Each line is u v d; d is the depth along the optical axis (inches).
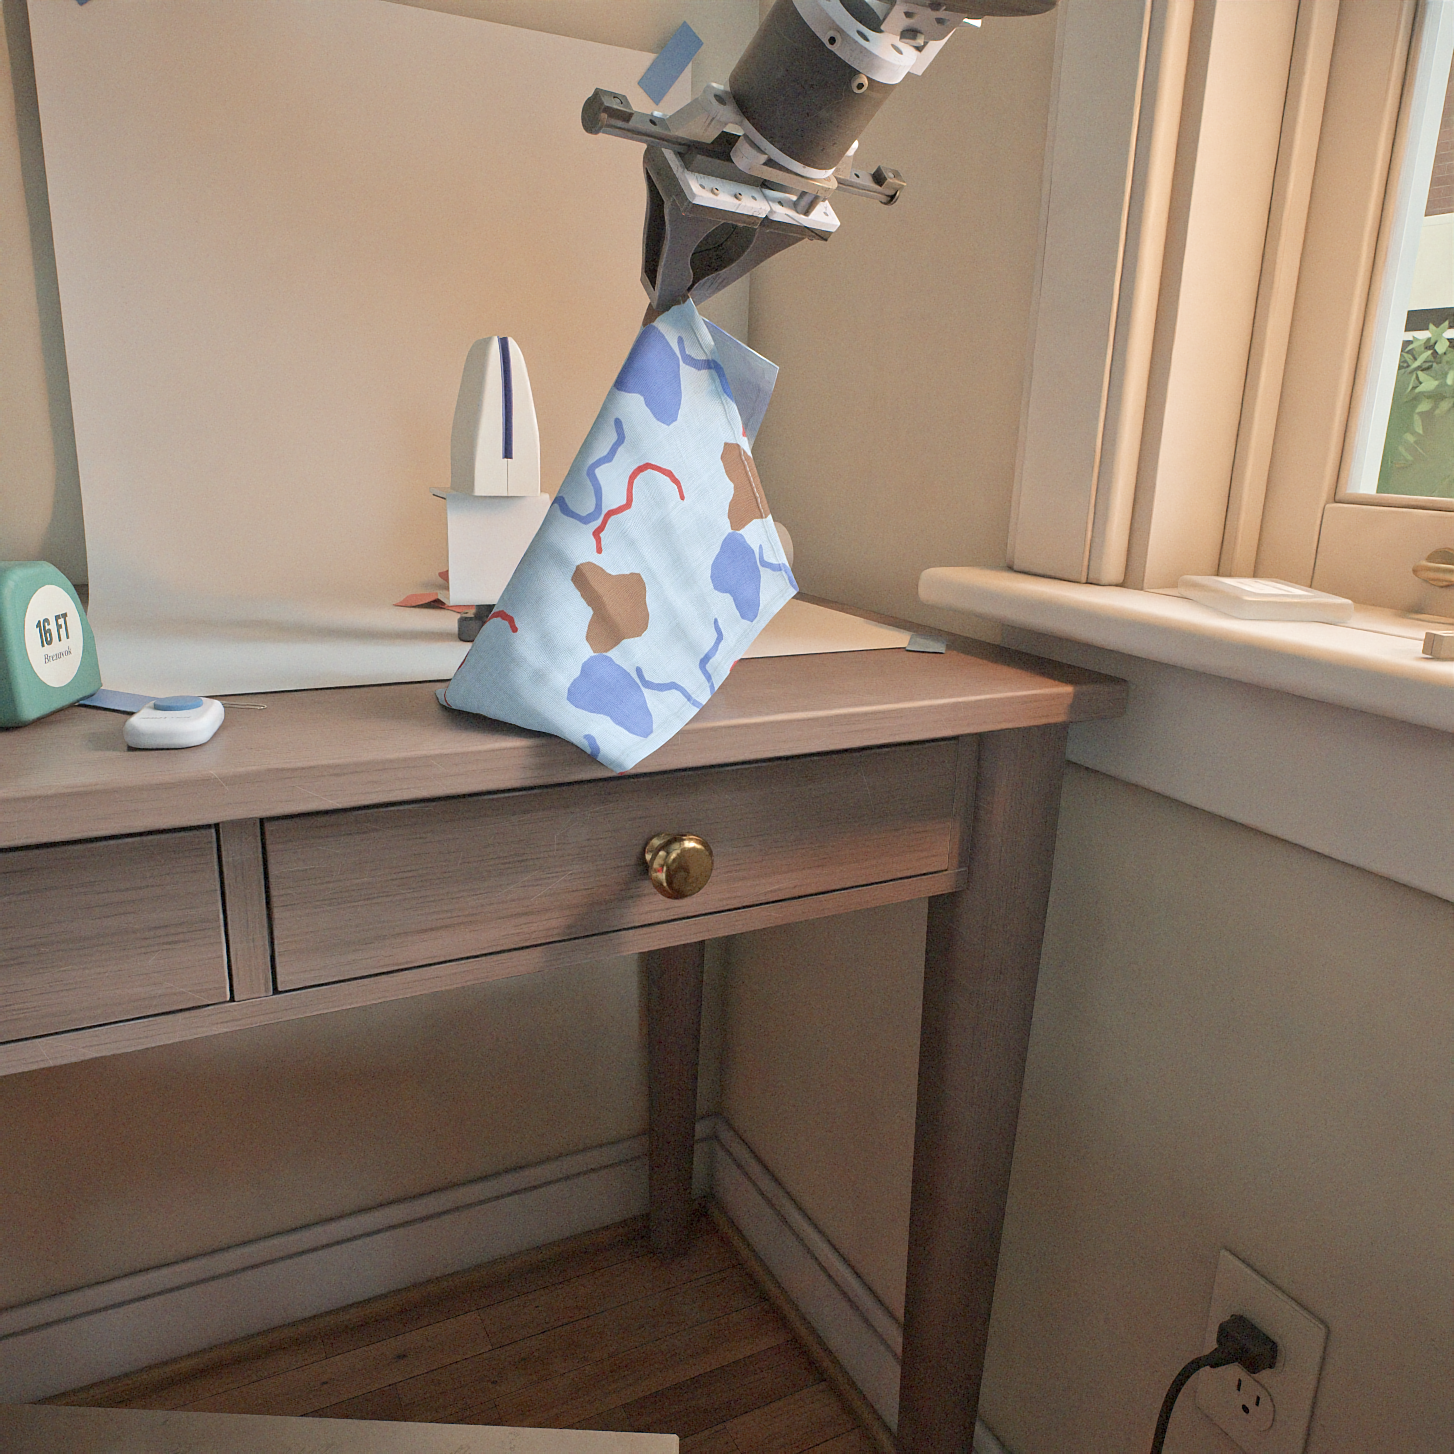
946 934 27.81
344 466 36.76
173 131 32.50
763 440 42.59
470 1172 46.23
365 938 20.27
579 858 21.86
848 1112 41.48
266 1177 42.24
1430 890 20.96
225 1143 41.20
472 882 20.96
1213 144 24.90
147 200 32.61
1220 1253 26.67
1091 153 26.18
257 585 33.82
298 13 33.20
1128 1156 29.26
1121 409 26.30
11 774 16.50
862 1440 39.94
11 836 15.95
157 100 32.15
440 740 18.98
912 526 34.96
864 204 35.67
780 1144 46.49
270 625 28.50
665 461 20.92
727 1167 49.81
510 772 19.17
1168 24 24.25
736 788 23.13
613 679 20.13
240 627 28.10
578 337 39.27
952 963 27.72
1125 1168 29.39
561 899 21.90
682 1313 45.40
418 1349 43.21
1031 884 26.98
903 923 37.29
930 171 32.71
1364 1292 23.64
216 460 35.02
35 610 18.71
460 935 21.10
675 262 19.80
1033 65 28.80
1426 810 20.87
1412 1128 22.39
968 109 31.07
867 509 37.01
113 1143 39.36
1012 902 26.84
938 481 33.65
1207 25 24.26
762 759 23.54
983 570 29.83
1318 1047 24.08
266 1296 42.72
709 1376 42.42
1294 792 23.26
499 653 19.74
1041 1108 32.08
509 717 19.56
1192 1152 27.37
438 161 35.89
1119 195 25.57
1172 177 25.23
